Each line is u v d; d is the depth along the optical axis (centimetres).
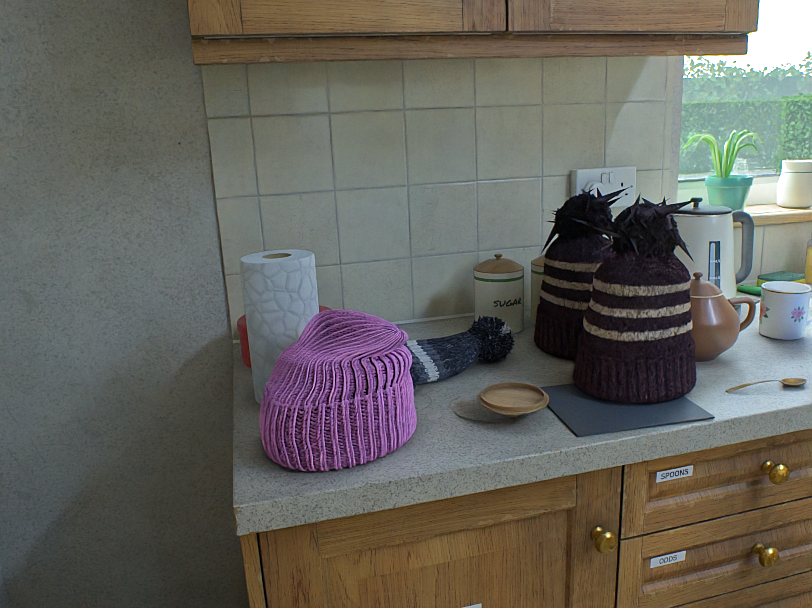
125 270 124.2
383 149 130.3
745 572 101.4
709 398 94.7
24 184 116.3
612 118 141.1
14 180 115.8
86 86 115.1
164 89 118.5
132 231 122.9
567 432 86.5
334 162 128.5
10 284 119.7
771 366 105.6
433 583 86.9
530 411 86.5
